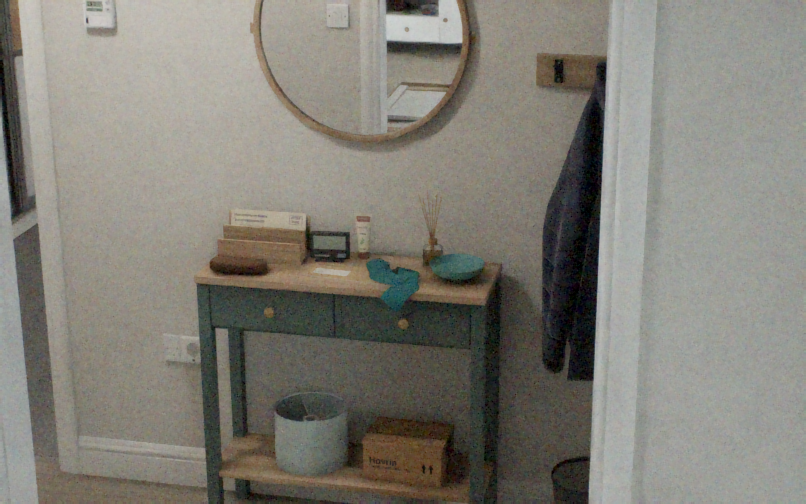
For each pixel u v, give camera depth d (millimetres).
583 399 4197
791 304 2371
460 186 4073
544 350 4052
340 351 4319
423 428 4198
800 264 2347
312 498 4484
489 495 4295
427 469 4106
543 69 3898
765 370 2416
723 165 2323
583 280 3837
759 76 2266
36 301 6065
